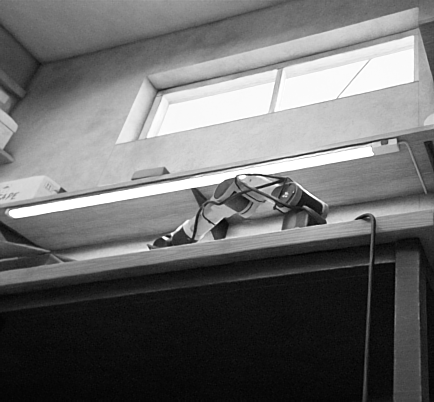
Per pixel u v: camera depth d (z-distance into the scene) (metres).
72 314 1.093
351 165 1.677
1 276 1.106
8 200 2.065
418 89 2.077
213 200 1.348
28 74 3.164
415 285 0.823
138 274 1.034
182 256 0.979
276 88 2.569
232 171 1.720
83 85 2.953
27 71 3.162
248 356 1.222
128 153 2.448
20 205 1.967
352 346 1.143
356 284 0.933
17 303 1.096
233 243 0.958
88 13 2.959
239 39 2.736
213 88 2.783
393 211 1.760
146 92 2.796
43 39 3.118
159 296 1.012
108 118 2.678
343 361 1.211
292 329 1.095
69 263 1.066
